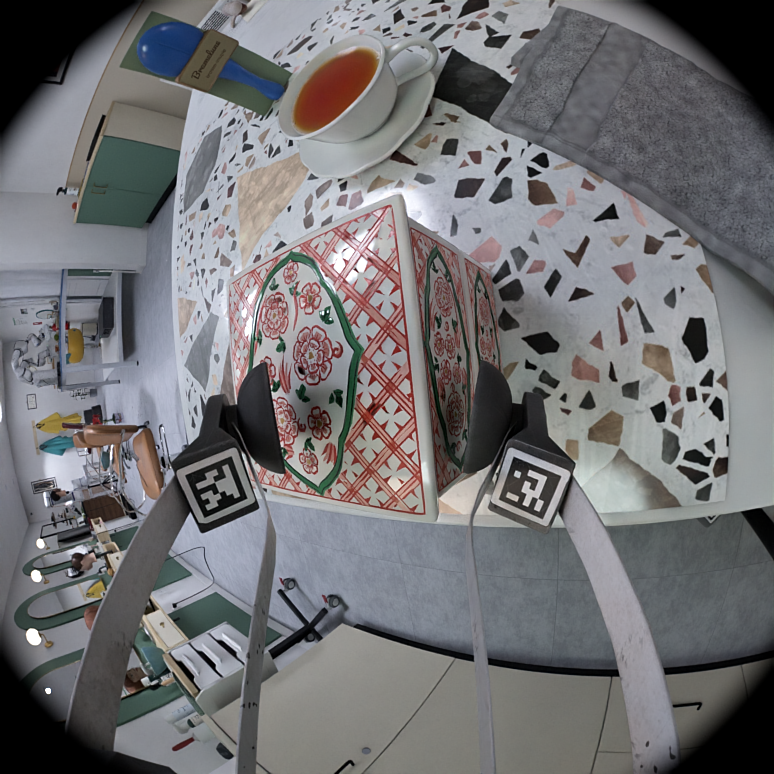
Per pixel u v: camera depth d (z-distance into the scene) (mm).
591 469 173
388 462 113
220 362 381
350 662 1073
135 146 1445
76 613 1585
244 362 154
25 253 1525
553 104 144
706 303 124
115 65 882
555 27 115
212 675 893
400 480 111
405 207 102
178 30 139
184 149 451
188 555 2757
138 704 914
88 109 1091
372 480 118
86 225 2026
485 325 171
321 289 120
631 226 142
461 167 192
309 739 668
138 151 1507
